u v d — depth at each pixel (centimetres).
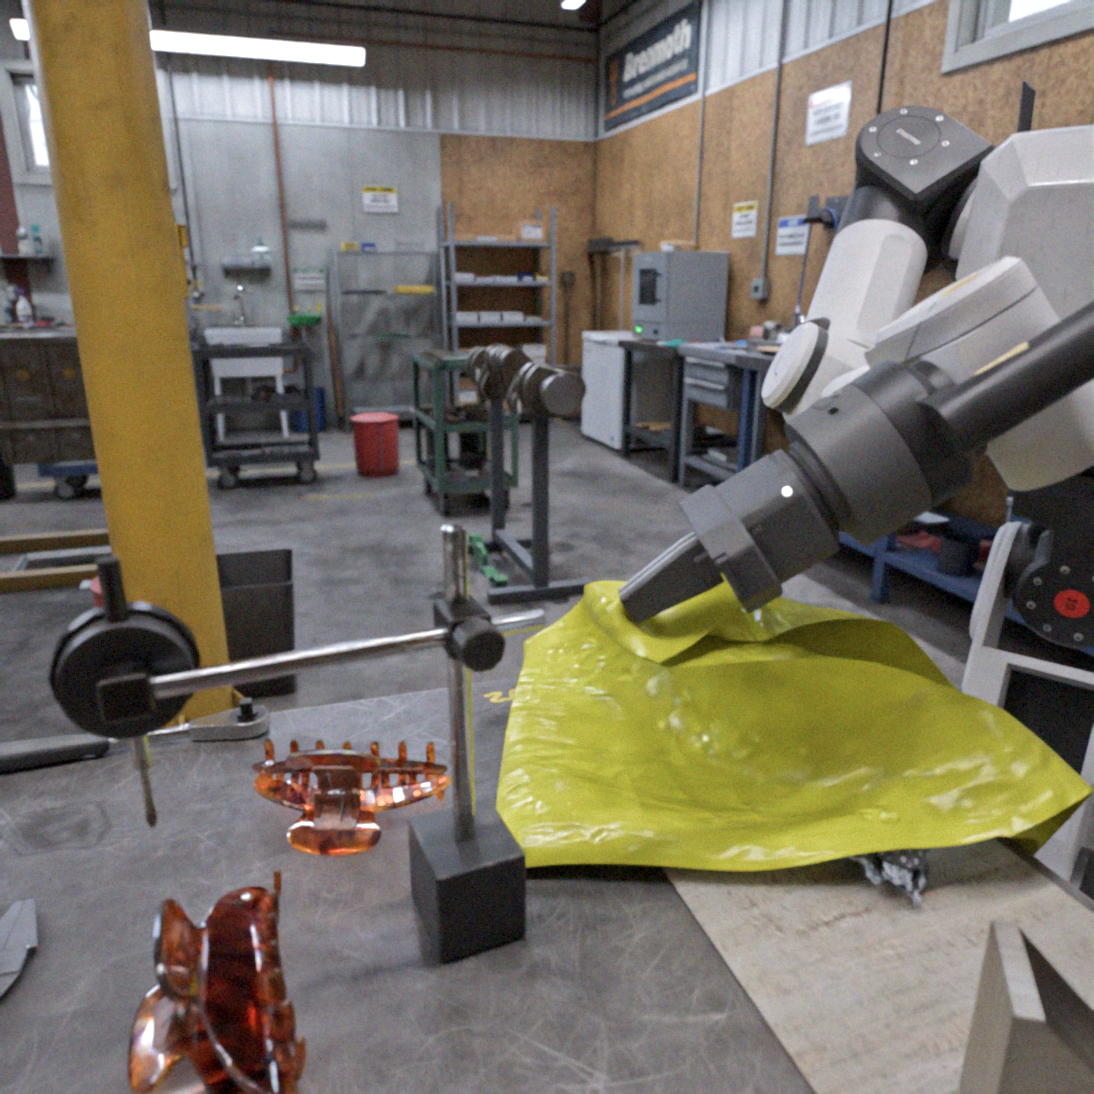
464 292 754.3
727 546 45.6
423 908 46.2
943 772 51.8
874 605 337.2
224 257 672.5
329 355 733.5
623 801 54.4
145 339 174.2
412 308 744.1
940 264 88.2
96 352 173.3
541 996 42.3
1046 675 84.5
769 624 54.1
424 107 702.6
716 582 50.7
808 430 47.3
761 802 57.1
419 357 469.0
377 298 732.4
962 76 364.0
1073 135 69.1
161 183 171.8
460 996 42.3
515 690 73.0
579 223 768.9
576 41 725.0
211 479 547.9
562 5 624.4
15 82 617.2
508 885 44.5
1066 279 70.1
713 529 46.4
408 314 744.5
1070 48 315.6
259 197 681.8
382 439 546.1
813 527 46.4
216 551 402.5
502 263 757.5
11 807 57.3
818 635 56.4
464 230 739.1
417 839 45.7
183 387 183.0
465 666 38.7
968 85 361.4
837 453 45.9
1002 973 32.2
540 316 778.0
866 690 53.8
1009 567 88.6
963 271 77.6
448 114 709.6
